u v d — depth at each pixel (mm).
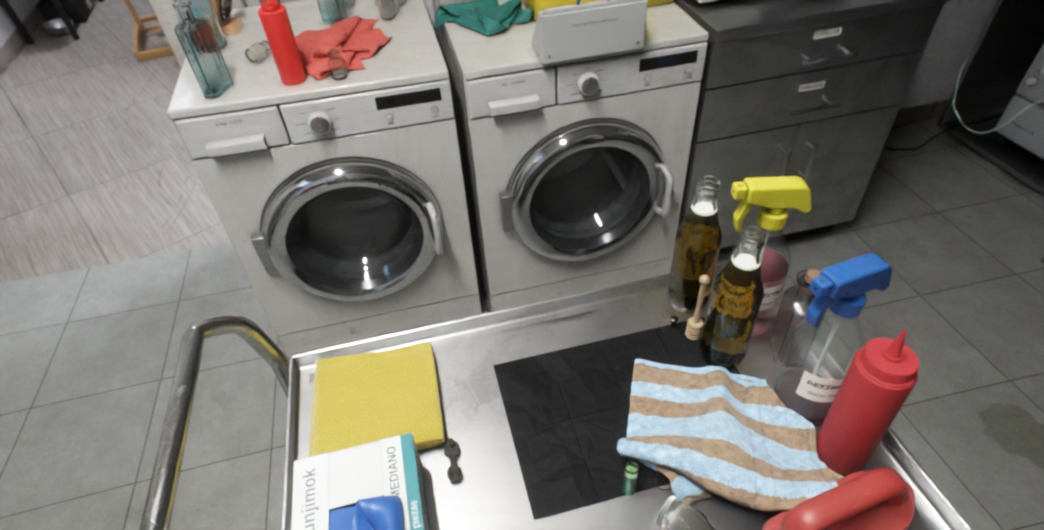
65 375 1904
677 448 663
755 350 816
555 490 686
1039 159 2419
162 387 1854
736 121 1718
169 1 1713
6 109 3129
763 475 646
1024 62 2531
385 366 796
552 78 1476
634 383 775
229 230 1555
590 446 723
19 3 3743
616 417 750
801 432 703
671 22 1559
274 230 1531
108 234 2391
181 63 1822
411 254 1716
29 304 2133
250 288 2144
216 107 1350
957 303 1962
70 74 3397
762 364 800
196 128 1367
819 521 571
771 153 1827
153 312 2080
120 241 2358
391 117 1456
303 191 1482
